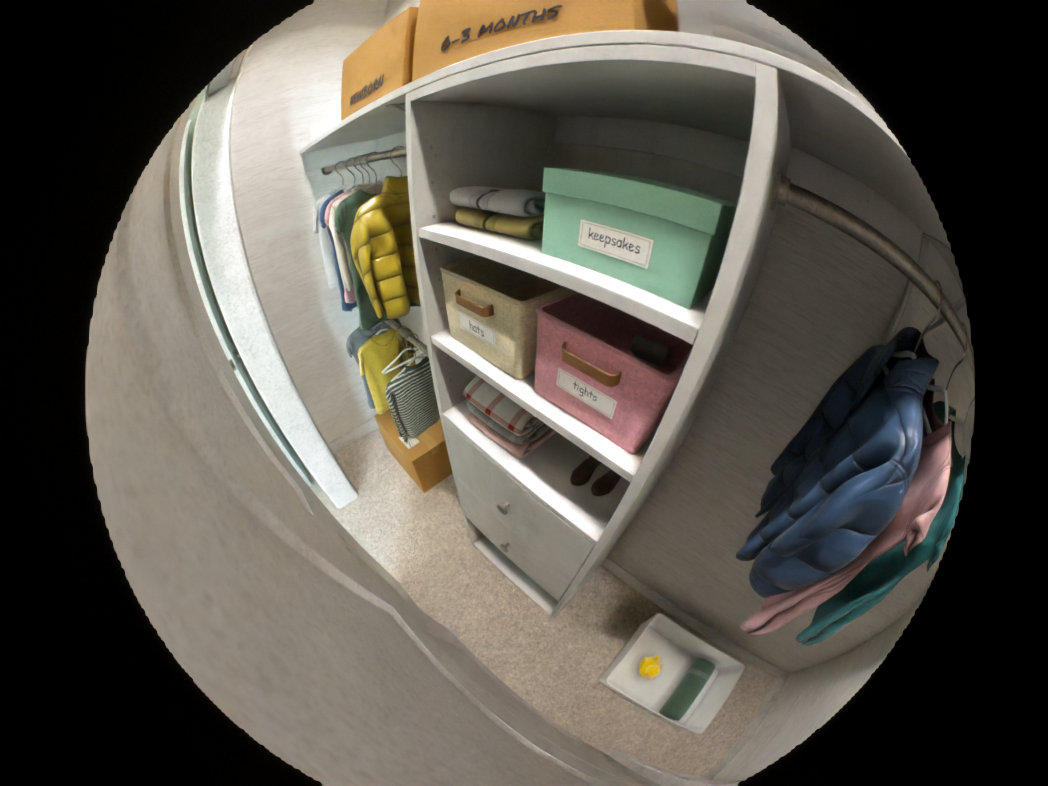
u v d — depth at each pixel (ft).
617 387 1.293
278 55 1.324
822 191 0.972
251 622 0.236
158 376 0.293
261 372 2.951
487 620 3.828
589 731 2.538
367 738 0.218
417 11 0.826
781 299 1.507
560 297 1.535
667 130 1.408
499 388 1.808
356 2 1.286
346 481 4.787
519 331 1.586
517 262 1.250
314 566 0.770
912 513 0.424
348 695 0.304
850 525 0.605
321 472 4.292
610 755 2.135
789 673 2.399
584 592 4.212
